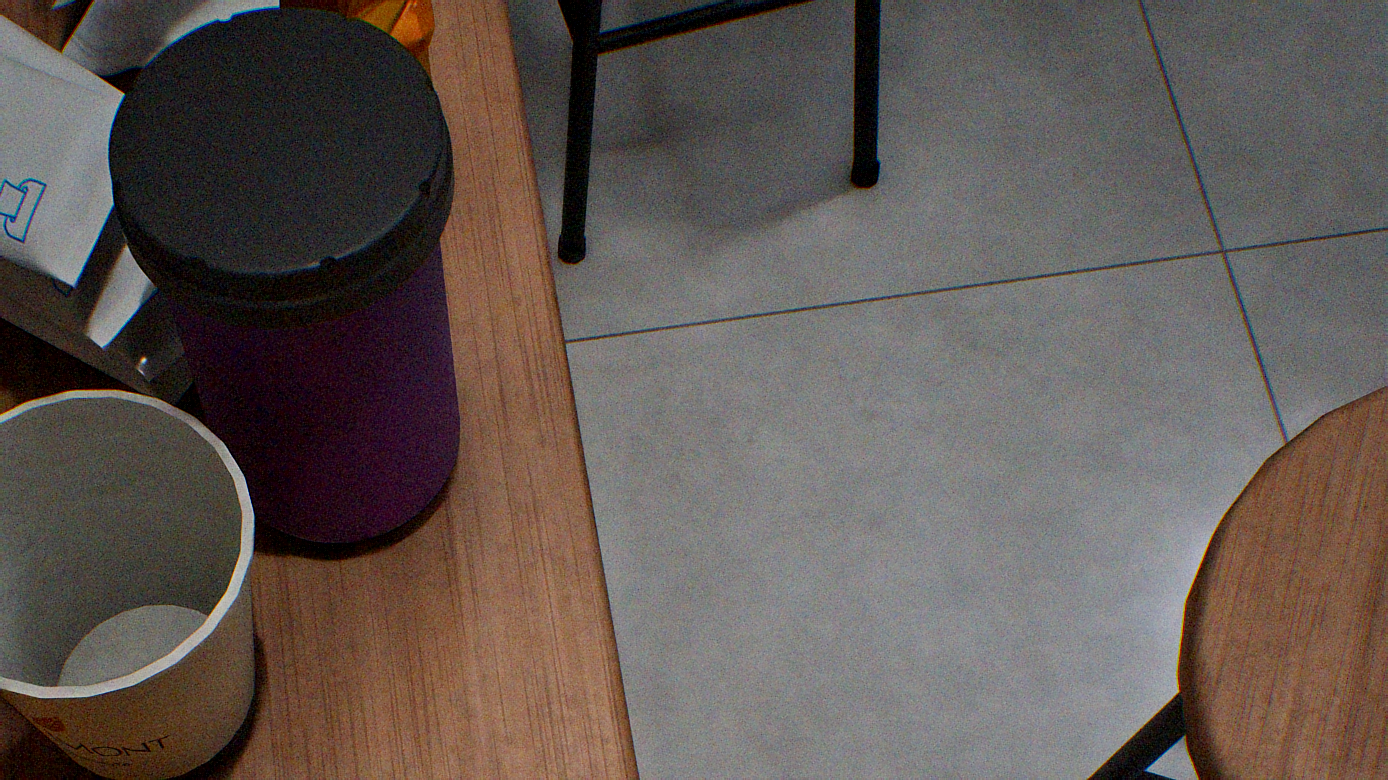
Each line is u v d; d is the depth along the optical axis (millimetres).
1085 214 1786
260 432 513
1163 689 1605
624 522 1691
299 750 550
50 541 528
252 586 571
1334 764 840
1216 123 1817
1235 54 1846
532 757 546
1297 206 1777
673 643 1645
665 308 1772
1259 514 888
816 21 1887
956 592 1649
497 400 591
